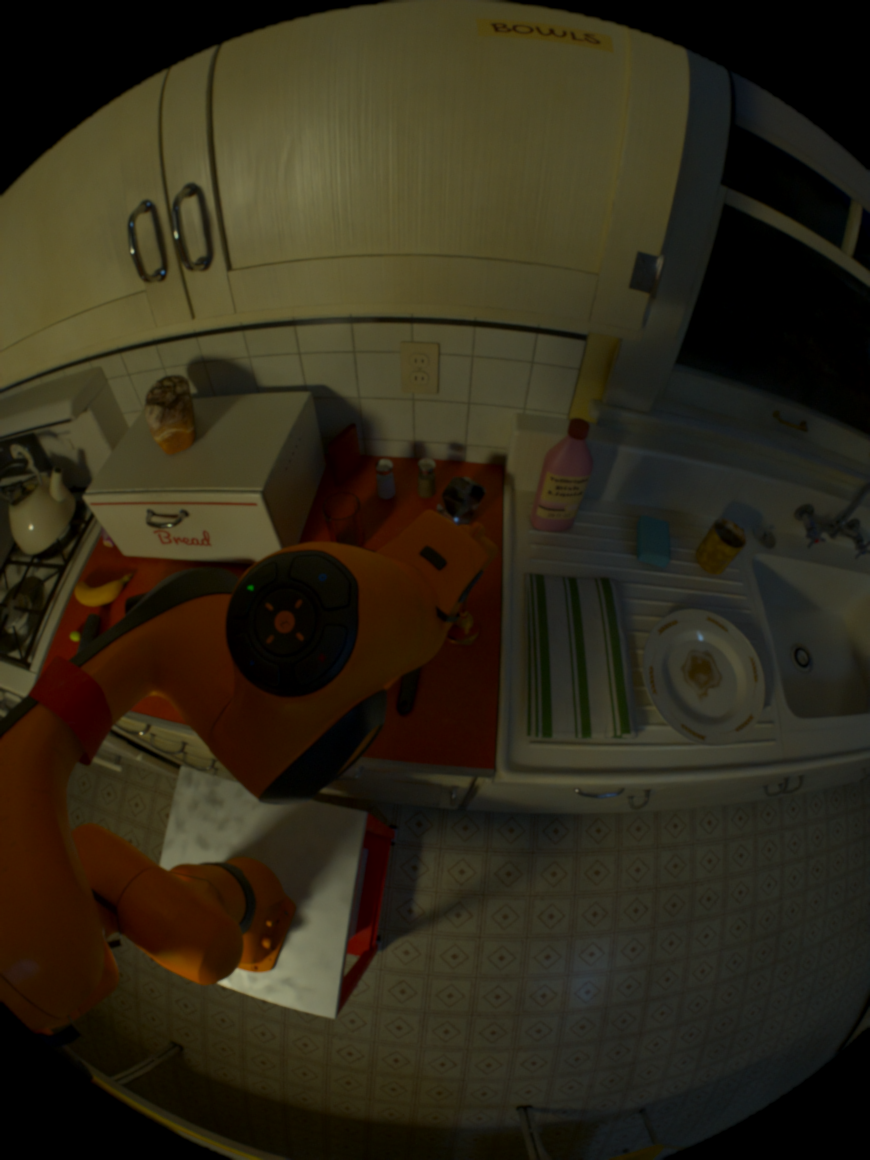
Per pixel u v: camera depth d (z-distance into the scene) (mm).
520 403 836
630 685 707
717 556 803
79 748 208
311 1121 693
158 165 220
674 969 1089
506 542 859
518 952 1170
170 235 303
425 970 1132
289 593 206
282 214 311
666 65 109
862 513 819
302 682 200
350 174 279
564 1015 1028
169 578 273
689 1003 996
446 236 338
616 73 148
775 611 1029
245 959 523
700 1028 917
